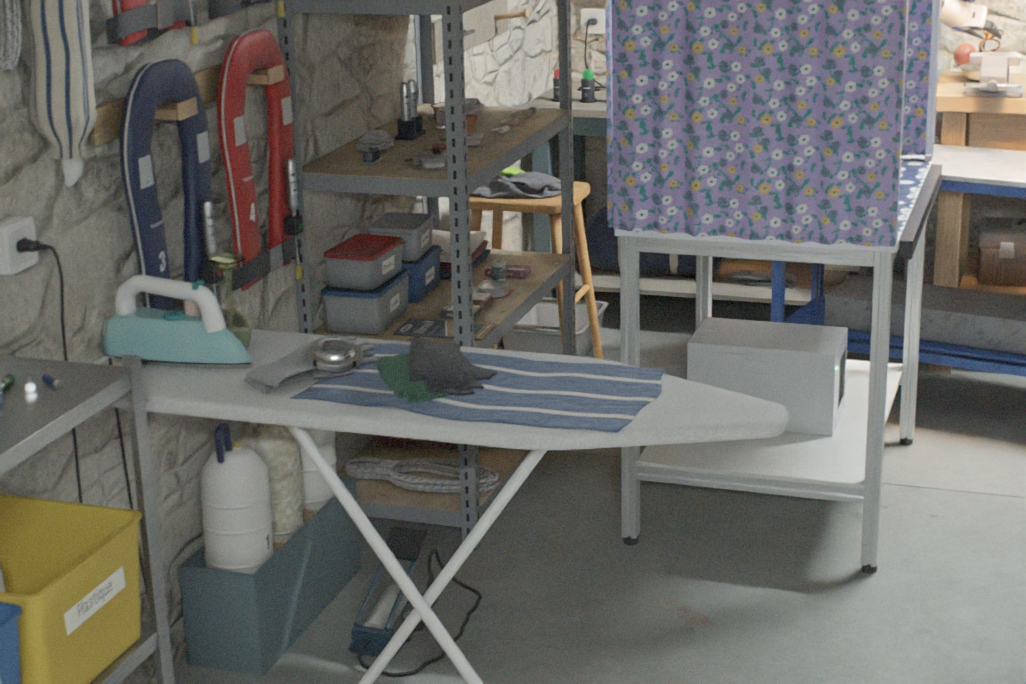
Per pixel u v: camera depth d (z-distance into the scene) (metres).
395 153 4.212
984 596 3.908
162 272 3.374
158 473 3.567
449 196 3.928
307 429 3.890
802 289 5.694
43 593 2.469
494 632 3.806
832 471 4.044
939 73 5.665
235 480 3.568
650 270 5.864
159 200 3.483
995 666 3.605
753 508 4.406
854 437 4.245
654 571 4.075
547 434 2.590
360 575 4.095
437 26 4.856
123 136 3.233
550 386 2.783
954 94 5.026
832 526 4.289
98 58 3.224
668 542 4.226
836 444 4.204
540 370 2.858
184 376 2.878
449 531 4.320
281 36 3.935
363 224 4.510
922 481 4.543
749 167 3.770
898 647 3.693
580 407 2.688
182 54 3.526
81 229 3.214
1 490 3.032
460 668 2.942
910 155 4.960
